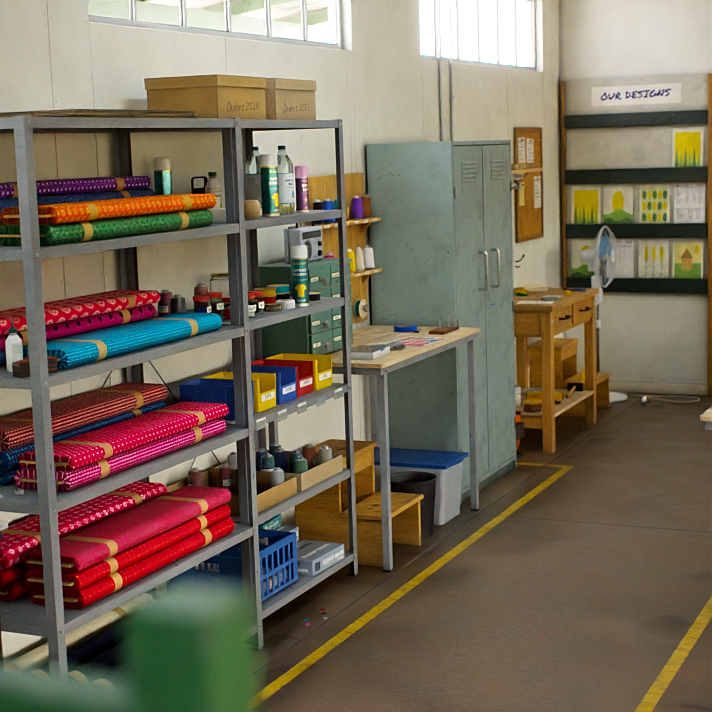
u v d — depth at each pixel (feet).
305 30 21.945
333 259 20.944
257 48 20.213
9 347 13.620
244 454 17.038
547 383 27.252
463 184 23.445
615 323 33.657
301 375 19.160
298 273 18.477
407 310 23.620
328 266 20.459
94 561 14.200
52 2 15.940
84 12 16.486
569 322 28.275
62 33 16.122
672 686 15.579
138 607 1.926
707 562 20.069
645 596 18.672
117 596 14.428
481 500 23.996
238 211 16.521
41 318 13.135
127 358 14.441
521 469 26.172
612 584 19.223
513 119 30.407
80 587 13.956
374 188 23.553
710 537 21.314
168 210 15.224
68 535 15.102
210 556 16.052
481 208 24.258
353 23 23.062
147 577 15.043
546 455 27.269
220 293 17.763
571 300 28.029
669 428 29.406
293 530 19.806
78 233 13.786
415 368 23.710
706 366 32.917
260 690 15.872
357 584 19.608
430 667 16.394
